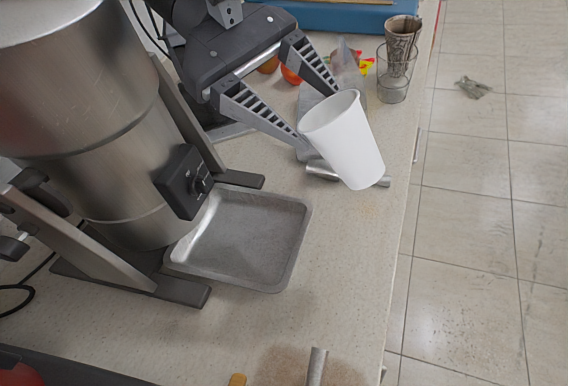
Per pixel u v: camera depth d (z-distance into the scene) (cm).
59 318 47.9
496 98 203.2
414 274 139.9
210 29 32.2
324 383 40.5
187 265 50.6
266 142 66.7
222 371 42.1
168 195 40.5
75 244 37.1
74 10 26.6
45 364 41.1
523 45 233.0
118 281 46.2
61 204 33.2
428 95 210.0
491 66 222.4
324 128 30.5
